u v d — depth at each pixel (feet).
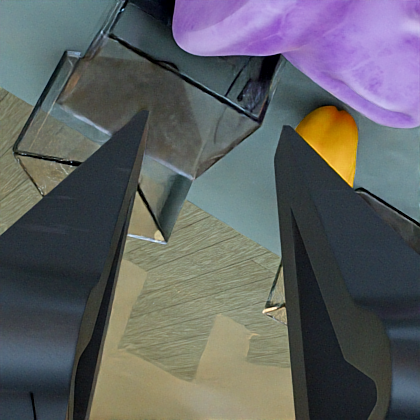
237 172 1.863
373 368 0.405
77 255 0.438
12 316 0.370
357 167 1.680
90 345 0.505
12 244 0.437
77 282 0.405
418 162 1.593
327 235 0.482
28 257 0.430
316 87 1.501
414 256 0.476
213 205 2.043
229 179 1.903
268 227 2.044
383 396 0.392
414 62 1.058
